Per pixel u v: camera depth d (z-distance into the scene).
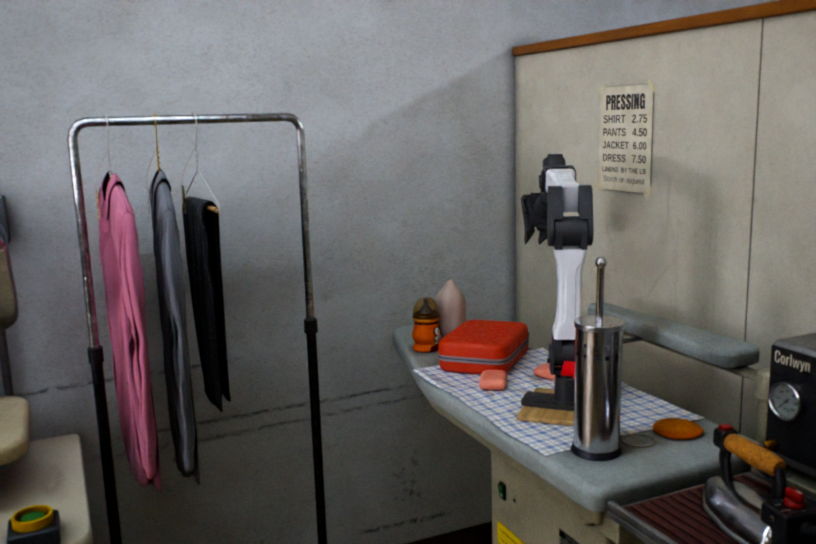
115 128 2.154
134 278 1.704
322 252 2.454
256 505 2.502
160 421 2.335
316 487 2.215
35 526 1.478
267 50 2.285
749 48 1.759
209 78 2.233
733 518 1.234
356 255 2.502
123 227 1.700
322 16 2.334
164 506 2.381
